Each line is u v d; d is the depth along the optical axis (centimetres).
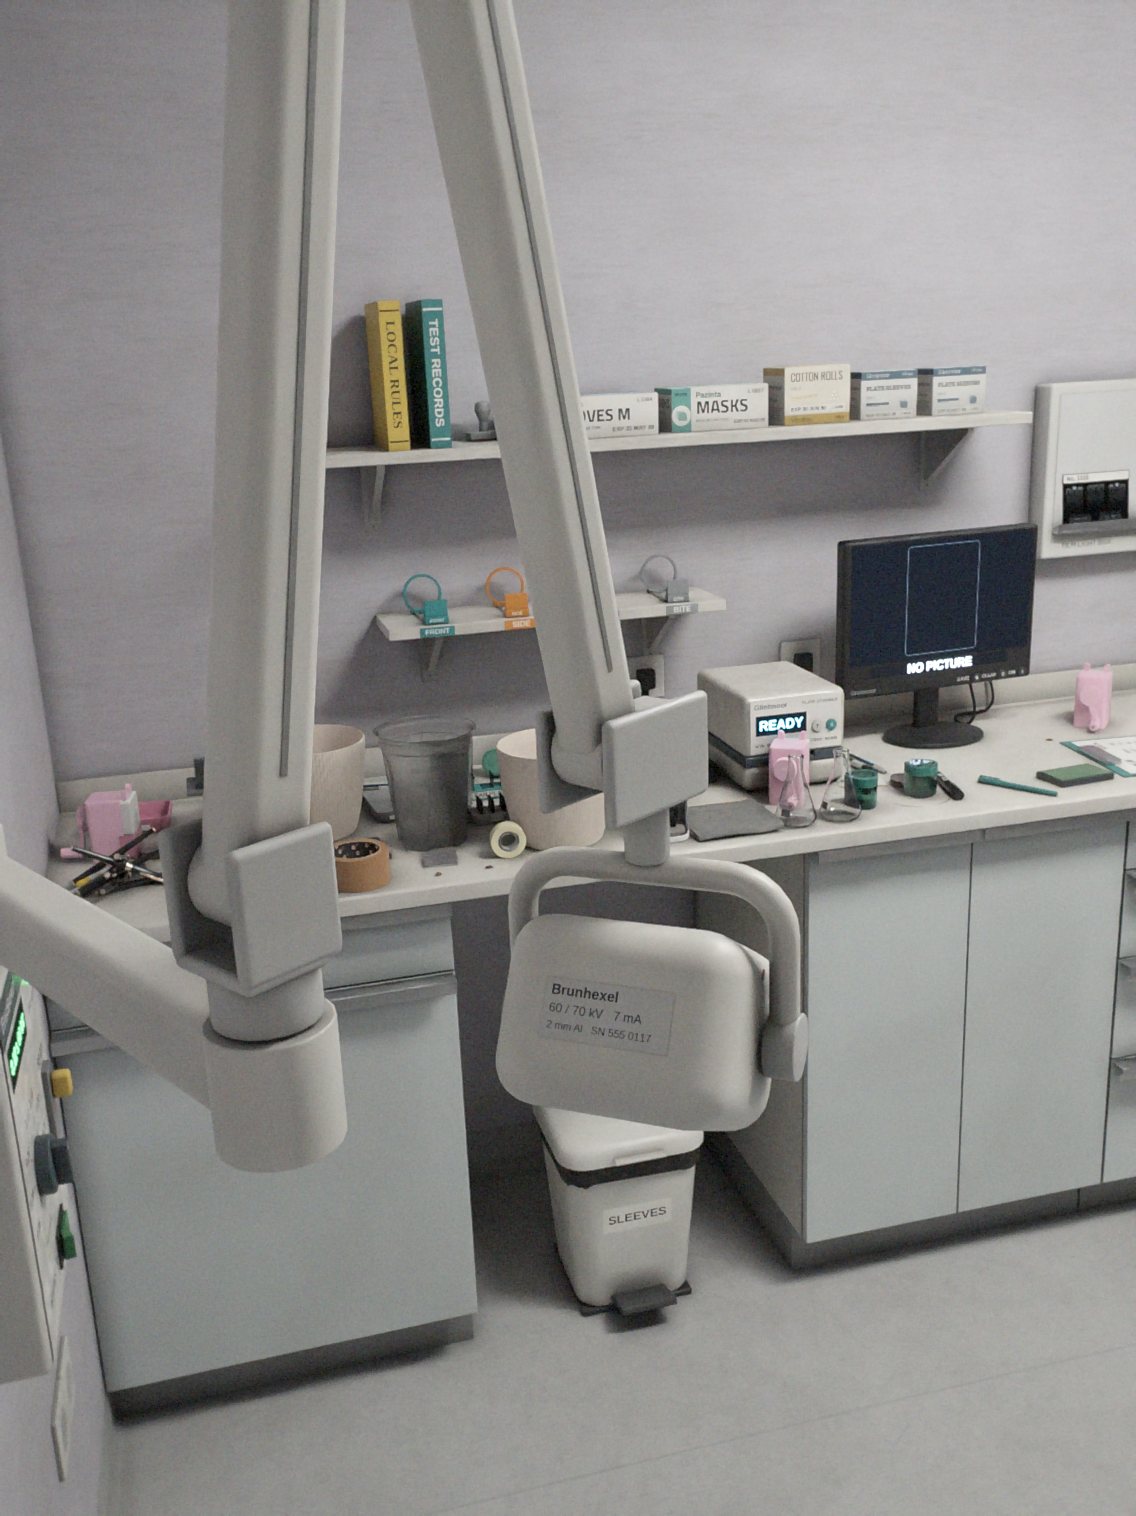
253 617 69.0
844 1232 254.7
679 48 246.3
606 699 89.7
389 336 228.3
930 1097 251.6
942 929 242.6
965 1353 239.6
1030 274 274.5
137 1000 82.7
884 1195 254.8
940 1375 234.9
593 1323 250.3
